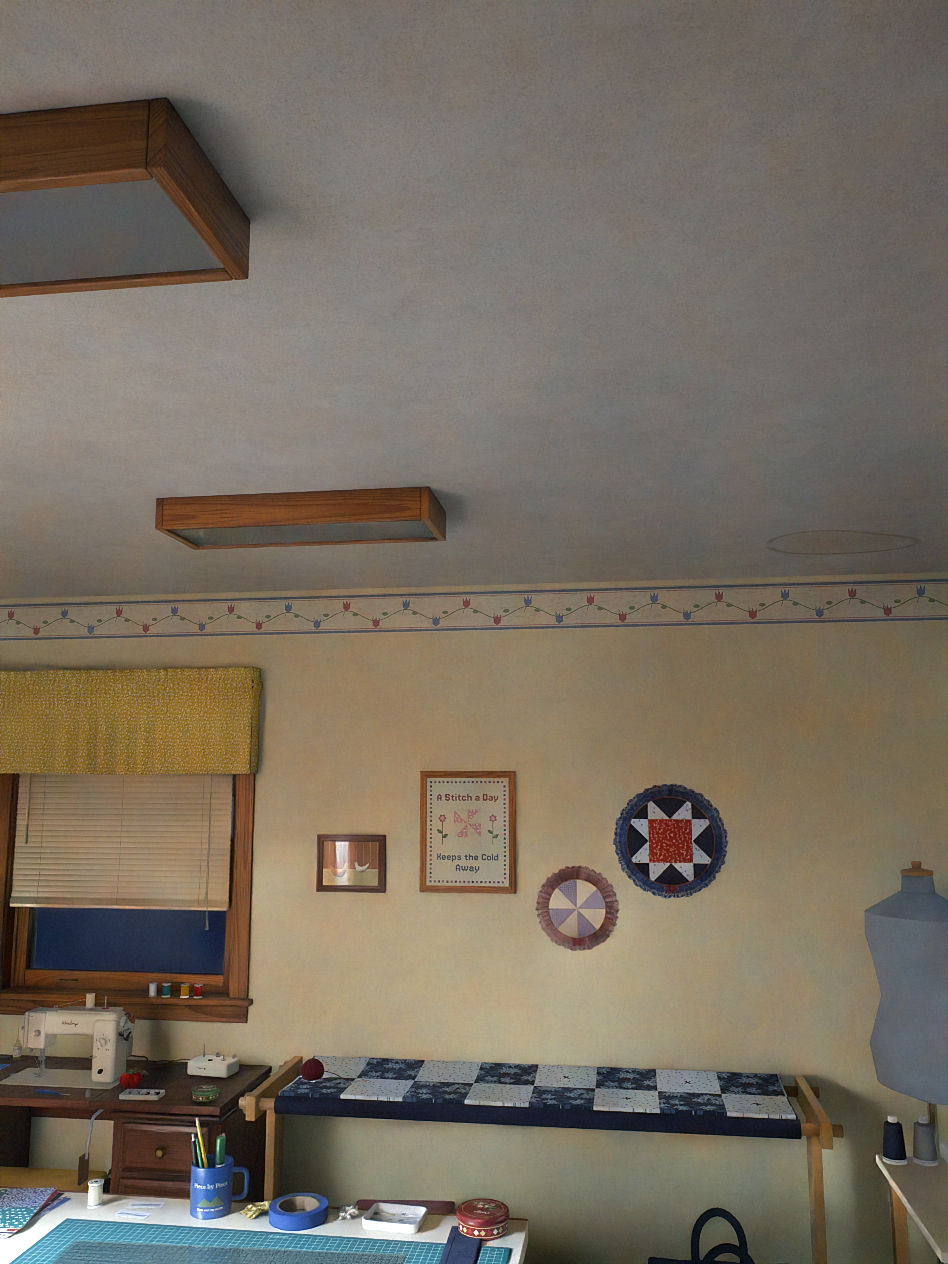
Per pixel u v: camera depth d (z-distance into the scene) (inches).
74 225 45.73
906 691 135.09
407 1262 69.79
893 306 59.99
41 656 154.07
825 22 37.49
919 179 47.30
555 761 140.45
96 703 148.44
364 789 143.77
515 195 48.58
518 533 115.21
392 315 61.13
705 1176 129.81
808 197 48.76
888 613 136.91
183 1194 120.07
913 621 136.28
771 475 93.30
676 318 61.54
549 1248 131.23
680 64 39.69
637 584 142.48
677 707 139.14
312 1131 137.76
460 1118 117.40
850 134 44.00
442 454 87.23
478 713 143.02
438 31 37.93
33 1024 132.36
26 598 155.89
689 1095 120.67
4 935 148.30
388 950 139.91
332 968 140.66
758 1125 112.76
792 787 135.38
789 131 43.79
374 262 54.86
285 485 96.39
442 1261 69.82
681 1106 116.45
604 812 138.46
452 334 63.74
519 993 136.52
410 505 96.53
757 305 59.86
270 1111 126.82
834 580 138.62
